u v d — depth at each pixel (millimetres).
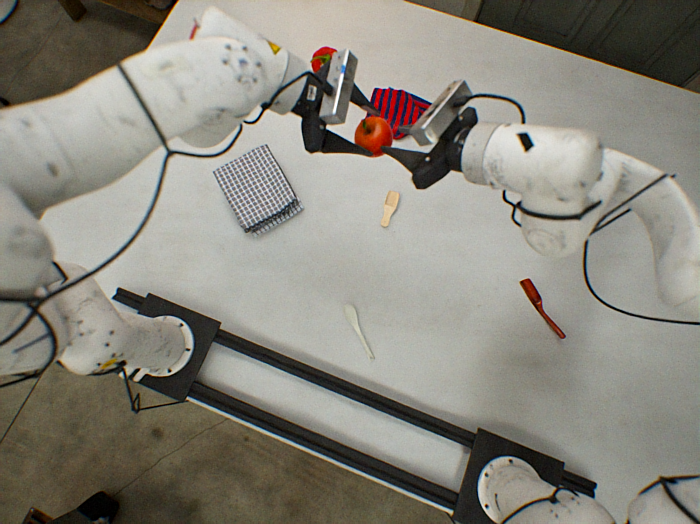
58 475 1586
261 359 858
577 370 880
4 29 2152
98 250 954
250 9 1138
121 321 607
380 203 983
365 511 1551
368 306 918
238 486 1575
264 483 1578
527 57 1093
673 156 1014
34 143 316
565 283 930
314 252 951
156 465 1595
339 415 857
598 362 884
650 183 447
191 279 935
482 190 991
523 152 426
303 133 557
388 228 966
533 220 465
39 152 318
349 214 976
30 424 1635
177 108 356
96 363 568
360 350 892
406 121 1019
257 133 1034
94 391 1668
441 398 866
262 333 903
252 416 834
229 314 914
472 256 948
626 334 900
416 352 891
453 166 510
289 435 819
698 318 433
